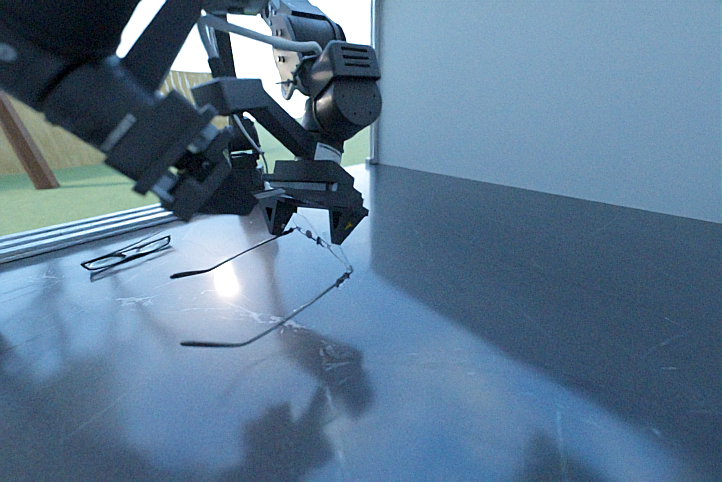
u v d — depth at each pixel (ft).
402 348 0.972
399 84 3.330
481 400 0.795
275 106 0.788
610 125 2.068
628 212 2.046
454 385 0.839
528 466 0.649
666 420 0.731
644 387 0.816
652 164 1.972
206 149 0.606
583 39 2.025
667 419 0.734
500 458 0.665
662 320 1.056
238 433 0.733
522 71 2.367
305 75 0.932
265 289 1.310
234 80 0.641
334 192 0.868
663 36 1.751
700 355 0.910
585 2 1.956
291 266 1.492
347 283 1.335
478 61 2.598
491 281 1.316
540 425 0.729
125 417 0.780
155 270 1.495
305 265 1.497
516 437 0.705
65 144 16.435
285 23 0.886
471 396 0.806
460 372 0.879
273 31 0.978
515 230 1.821
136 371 0.917
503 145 2.677
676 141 1.854
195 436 0.729
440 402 0.793
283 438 0.719
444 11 2.677
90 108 0.485
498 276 1.351
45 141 15.861
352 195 0.839
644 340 0.972
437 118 3.104
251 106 0.689
